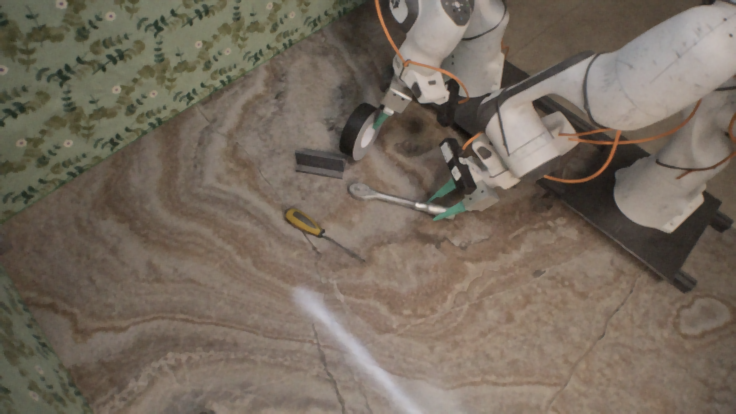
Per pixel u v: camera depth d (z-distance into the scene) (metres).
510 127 0.764
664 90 0.507
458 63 1.117
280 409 0.810
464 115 1.141
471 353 0.875
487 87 1.166
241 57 1.185
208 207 1.017
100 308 0.889
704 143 0.801
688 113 0.787
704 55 0.463
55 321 0.872
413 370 0.854
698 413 0.832
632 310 0.932
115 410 0.796
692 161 0.825
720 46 0.457
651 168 0.922
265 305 0.907
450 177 1.086
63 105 0.908
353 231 1.001
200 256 0.955
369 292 0.930
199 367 0.841
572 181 0.823
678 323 0.921
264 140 1.120
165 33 0.974
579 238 1.014
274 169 1.077
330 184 1.062
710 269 0.987
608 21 2.527
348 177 1.074
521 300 0.934
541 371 0.862
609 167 1.076
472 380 0.849
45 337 0.851
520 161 0.771
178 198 1.026
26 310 0.866
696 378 0.865
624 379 0.860
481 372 0.857
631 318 0.923
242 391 0.823
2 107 0.821
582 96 0.606
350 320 0.899
